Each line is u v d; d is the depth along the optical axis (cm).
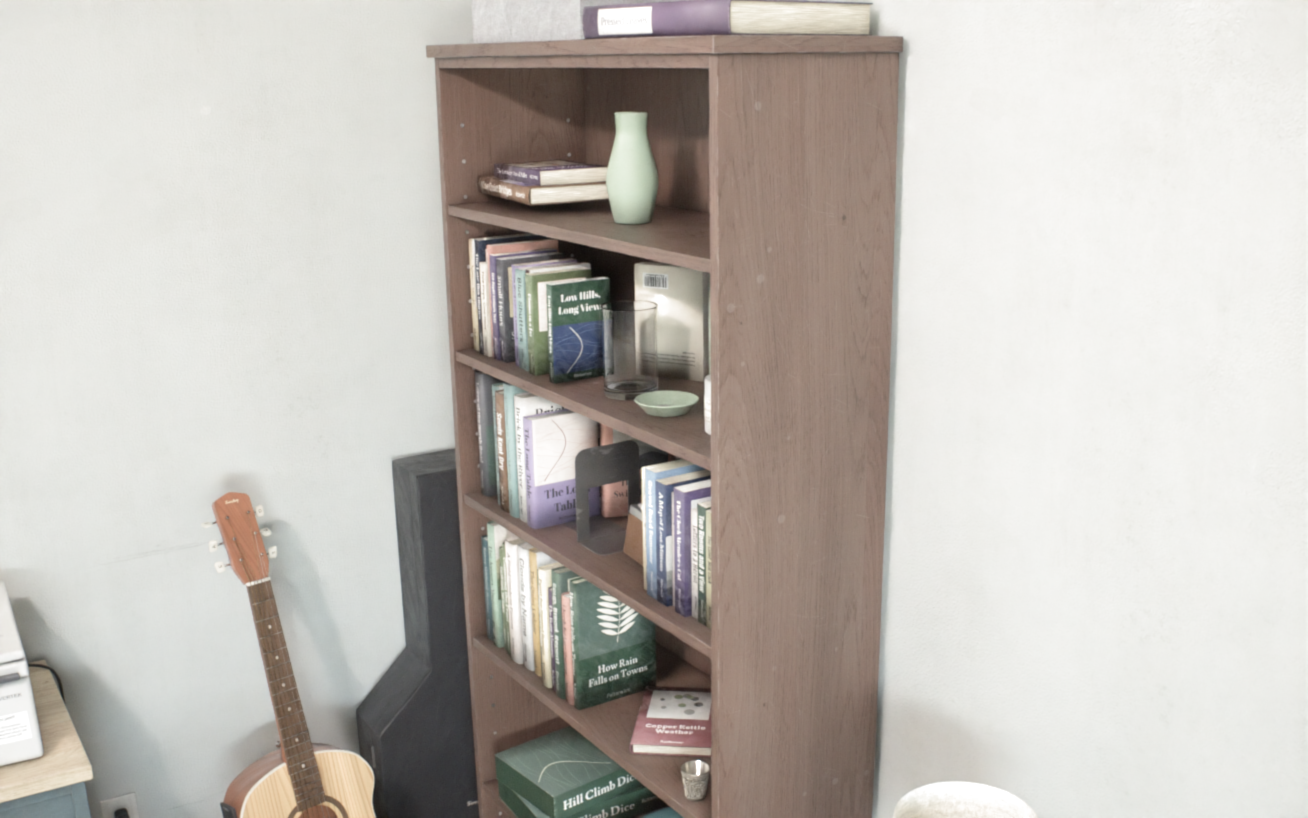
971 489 178.4
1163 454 151.0
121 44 227.7
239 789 241.1
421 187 265.3
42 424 234.3
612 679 227.8
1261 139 134.0
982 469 176.1
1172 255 145.7
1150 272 148.5
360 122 255.3
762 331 171.6
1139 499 154.9
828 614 189.7
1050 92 156.3
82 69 225.0
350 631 278.1
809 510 183.1
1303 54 128.4
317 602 272.4
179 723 261.1
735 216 165.2
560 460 227.5
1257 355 138.6
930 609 189.1
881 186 177.5
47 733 214.2
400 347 270.4
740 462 174.4
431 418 277.9
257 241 249.2
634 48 171.2
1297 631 139.3
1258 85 133.3
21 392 231.1
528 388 216.5
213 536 256.9
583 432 228.8
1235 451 142.7
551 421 224.8
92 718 250.8
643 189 199.5
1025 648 174.4
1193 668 151.7
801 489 181.4
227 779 269.5
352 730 283.4
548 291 211.2
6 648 201.4
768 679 186.0
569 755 252.4
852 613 192.4
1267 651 142.9
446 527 267.0
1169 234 145.6
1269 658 142.8
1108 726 164.1
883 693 201.1
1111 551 159.6
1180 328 146.3
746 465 175.0
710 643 183.1
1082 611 165.0
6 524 234.4
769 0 163.3
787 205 169.3
